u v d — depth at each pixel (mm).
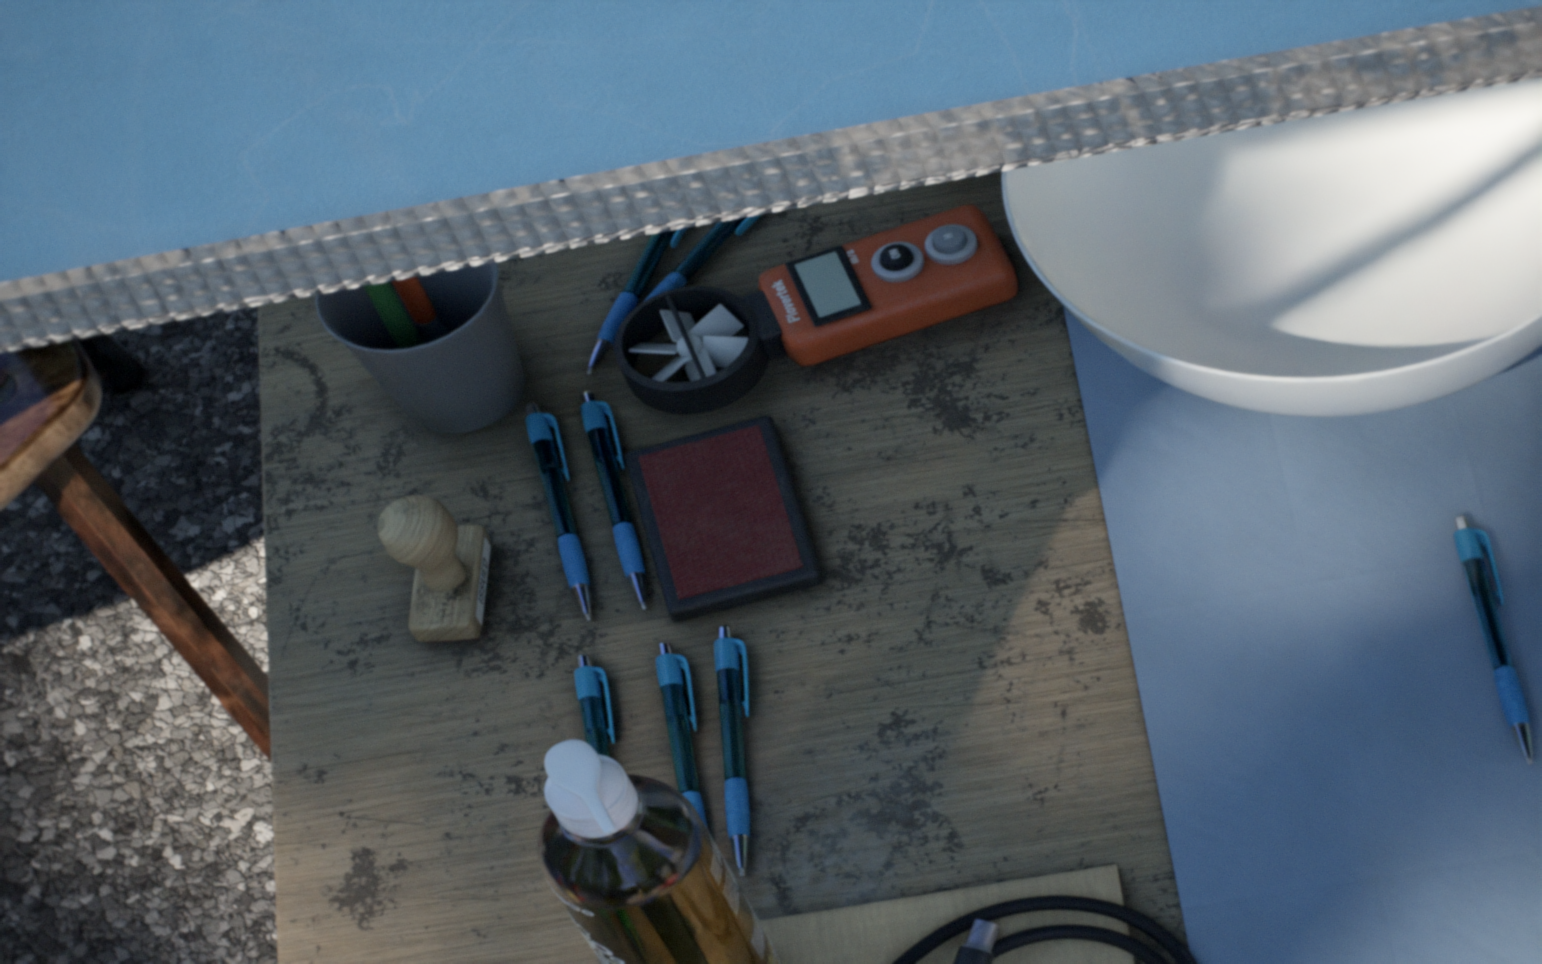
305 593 1741
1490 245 1710
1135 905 1565
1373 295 1711
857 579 1688
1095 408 1716
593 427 1753
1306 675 1613
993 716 1632
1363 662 1611
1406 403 1611
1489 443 1664
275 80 269
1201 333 1707
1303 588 1639
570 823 1380
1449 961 1521
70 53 263
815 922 1584
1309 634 1624
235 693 2440
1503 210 1715
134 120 271
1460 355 1565
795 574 1681
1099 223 1727
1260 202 1752
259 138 274
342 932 1630
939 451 1721
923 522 1699
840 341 1747
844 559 1696
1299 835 1568
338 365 1818
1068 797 1602
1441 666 1602
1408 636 1614
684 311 1785
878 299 1744
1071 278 1689
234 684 2436
